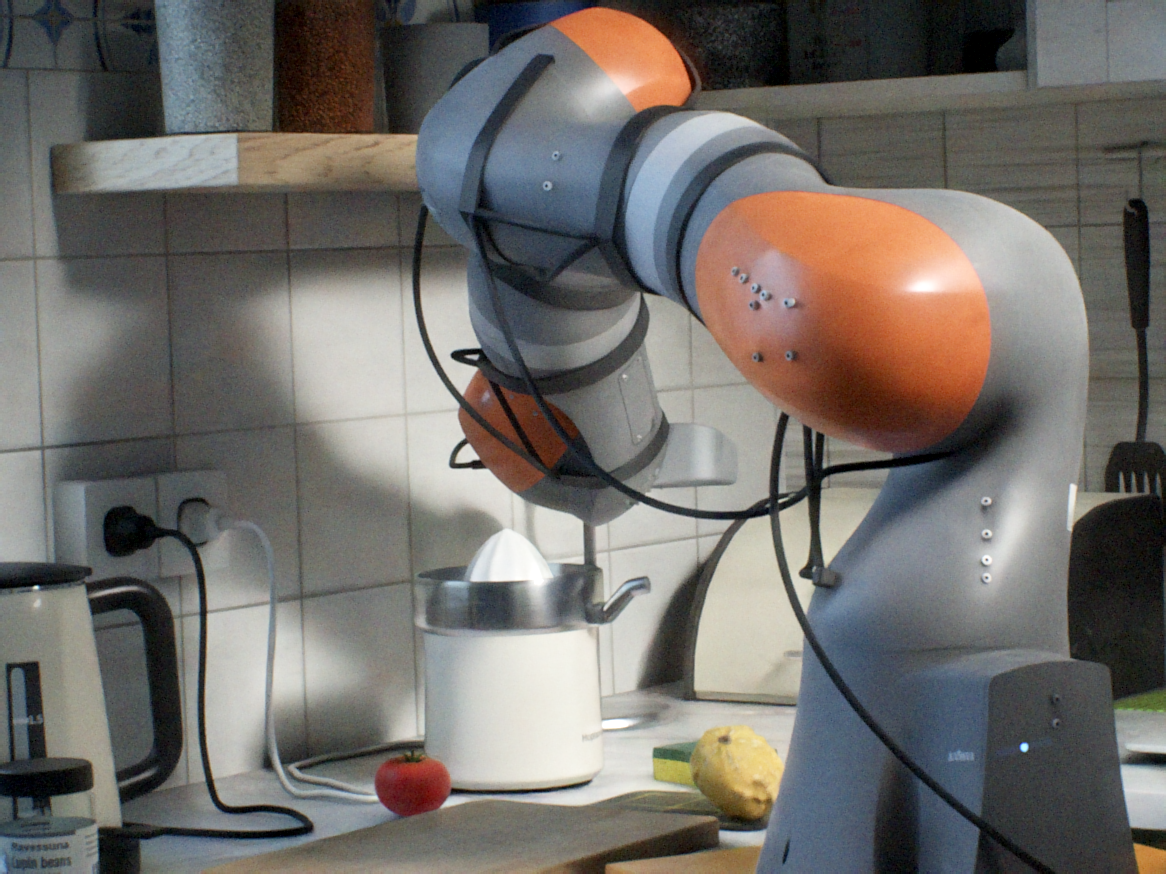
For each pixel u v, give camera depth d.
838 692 2.161
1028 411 2.171
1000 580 2.148
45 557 2.706
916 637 2.134
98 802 2.389
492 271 2.599
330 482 2.983
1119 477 3.266
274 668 2.926
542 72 2.445
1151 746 2.755
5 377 2.671
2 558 2.669
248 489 2.898
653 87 2.475
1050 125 3.356
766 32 3.260
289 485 2.940
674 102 2.499
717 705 3.213
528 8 2.992
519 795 2.721
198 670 2.686
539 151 2.388
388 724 3.048
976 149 3.407
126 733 2.781
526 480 2.792
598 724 2.767
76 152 2.689
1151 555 3.213
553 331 2.615
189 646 2.840
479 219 2.417
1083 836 2.111
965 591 2.141
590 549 3.119
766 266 2.140
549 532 3.239
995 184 3.396
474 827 2.457
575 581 2.725
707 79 3.271
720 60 3.253
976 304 2.117
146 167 2.645
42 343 2.703
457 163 2.425
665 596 3.393
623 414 2.719
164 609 2.475
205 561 2.806
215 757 2.866
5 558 2.672
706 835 2.448
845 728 2.154
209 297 2.858
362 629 3.019
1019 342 2.141
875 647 2.144
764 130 2.329
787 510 3.320
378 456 3.035
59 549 2.711
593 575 2.745
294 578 2.946
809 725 2.184
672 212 2.296
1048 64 2.978
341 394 2.994
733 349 2.177
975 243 2.136
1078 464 2.210
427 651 2.759
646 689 3.346
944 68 3.400
